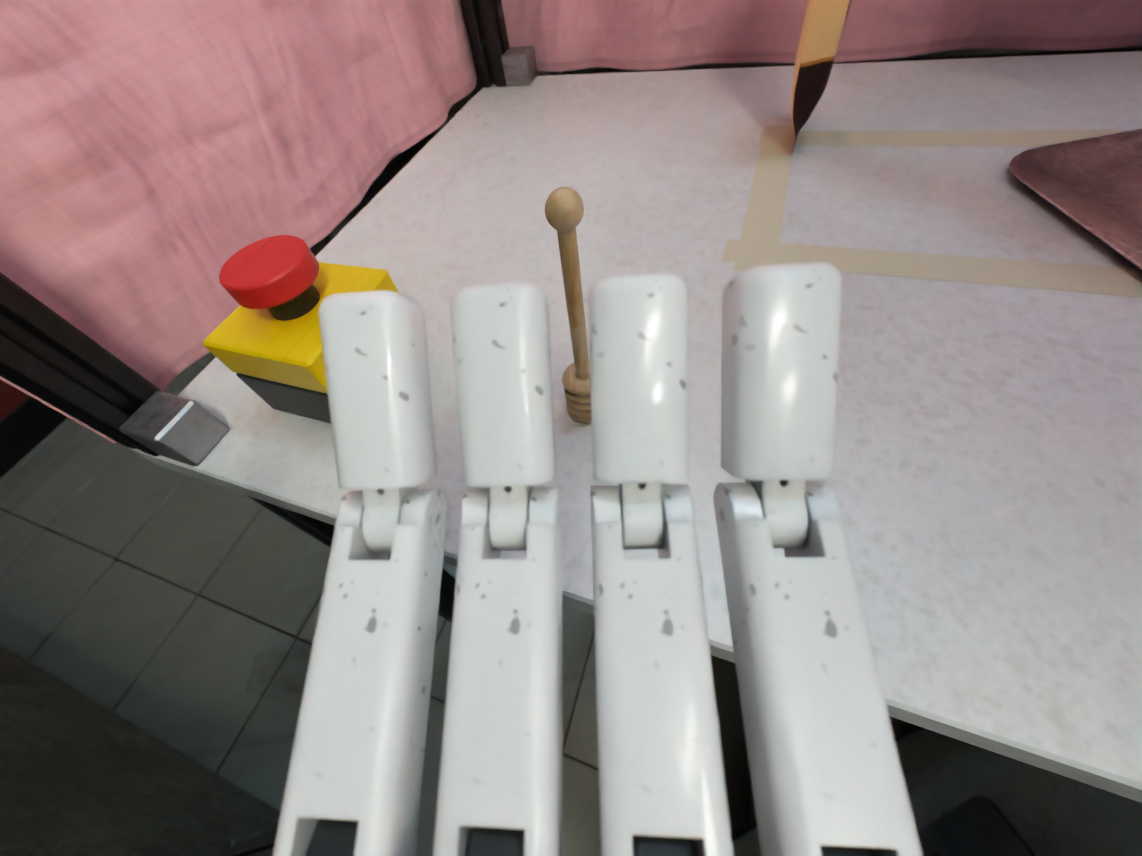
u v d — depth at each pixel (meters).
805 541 0.063
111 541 1.153
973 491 0.174
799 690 0.053
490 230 0.330
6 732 0.553
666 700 0.054
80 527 1.194
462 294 0.061
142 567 1.096
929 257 0.249
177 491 1.216
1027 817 0.385
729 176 0.325
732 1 0.406
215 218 0.288
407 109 0.418
